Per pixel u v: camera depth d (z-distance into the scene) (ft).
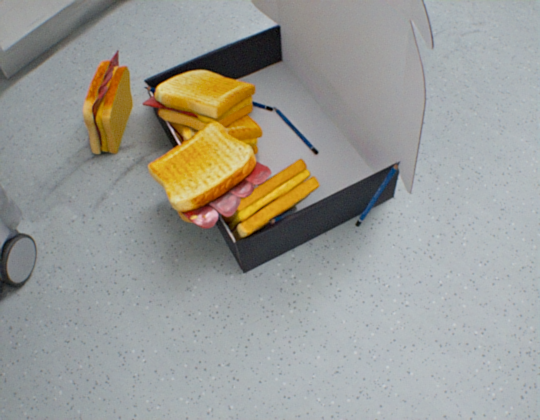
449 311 2.229
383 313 2.249
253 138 2.536
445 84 2.878
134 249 2.486
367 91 2.242
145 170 2.712
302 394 2.102
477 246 2.372
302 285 2.340
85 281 2.418
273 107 2.857
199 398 2.120
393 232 2.439
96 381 2.177
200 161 2.172
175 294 2.358
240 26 3.225
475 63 2.953
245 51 2.847
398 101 2.026
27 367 2.221
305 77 2.842
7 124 2.968
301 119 2.802
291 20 2.627
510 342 2.135
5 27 2.718
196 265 2.423
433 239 2.406
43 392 2.161
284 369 2.159
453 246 2.381
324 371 2.143
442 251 2.373
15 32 2.789
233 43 2.775
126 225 2.555
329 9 2.163
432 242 2.399
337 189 2.569
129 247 2.493
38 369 2.215
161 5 3.402
